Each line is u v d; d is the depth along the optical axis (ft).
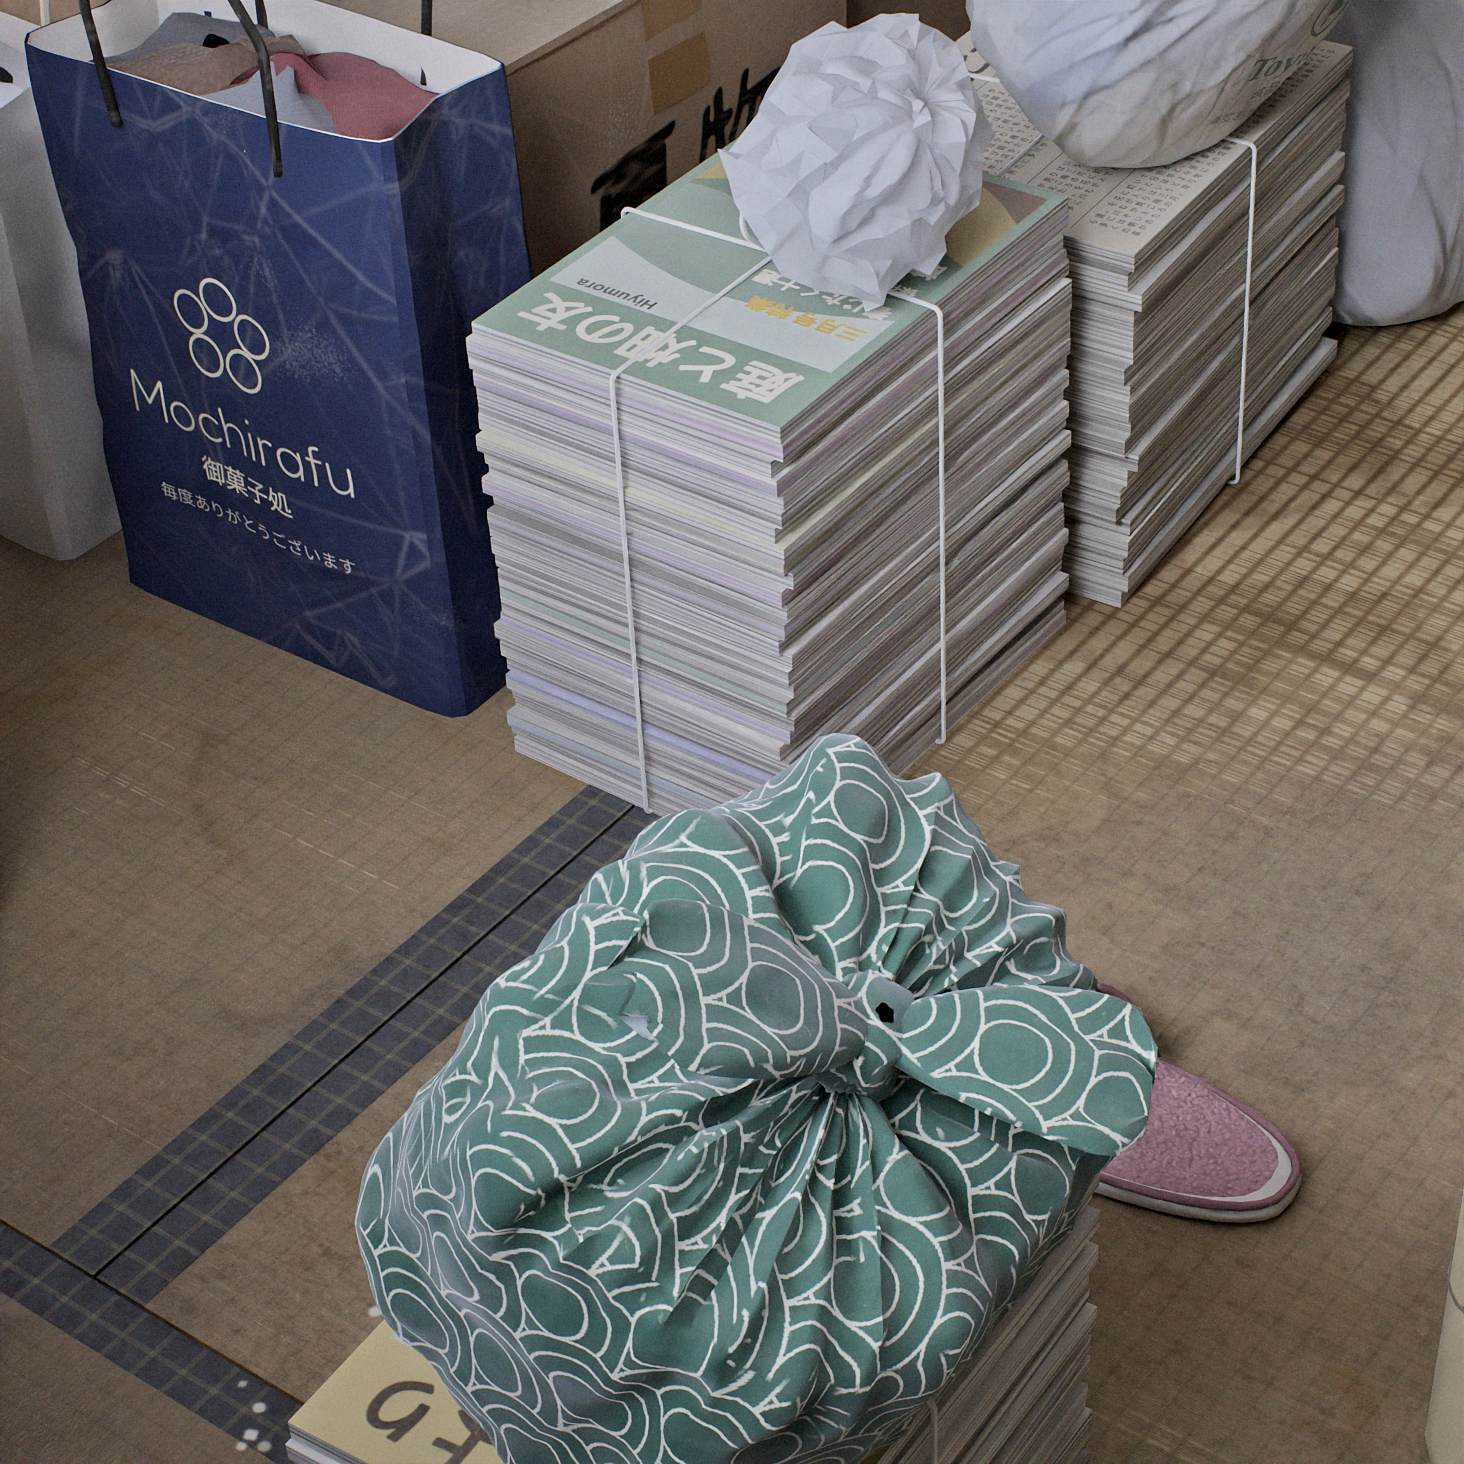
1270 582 5.715
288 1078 4.812
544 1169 2.989
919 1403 3.098
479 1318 3.172
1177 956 4.941
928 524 5.105
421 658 5.463
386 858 5.216
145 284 5.348
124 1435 4.266
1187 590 5.707
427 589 5.345
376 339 5.044
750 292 4.931
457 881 5.162
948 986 3.246
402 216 4.911
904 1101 3.172
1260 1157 4.534
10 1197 4.634
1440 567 5.730
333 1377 3.575
